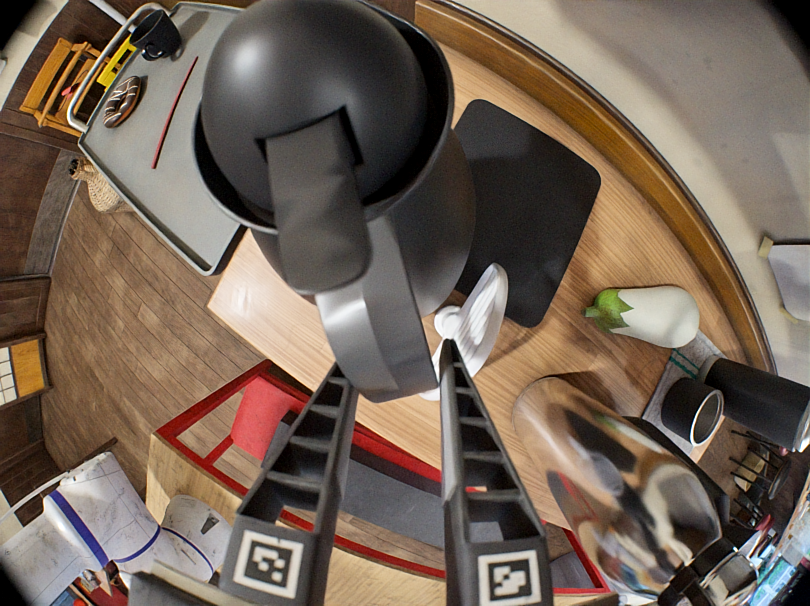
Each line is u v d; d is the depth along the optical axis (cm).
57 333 123.4
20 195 66.8
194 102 37.8
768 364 29.6
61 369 126.1
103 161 38.4
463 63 31.7
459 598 5.2
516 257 34.0
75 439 132.2
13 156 47.7
